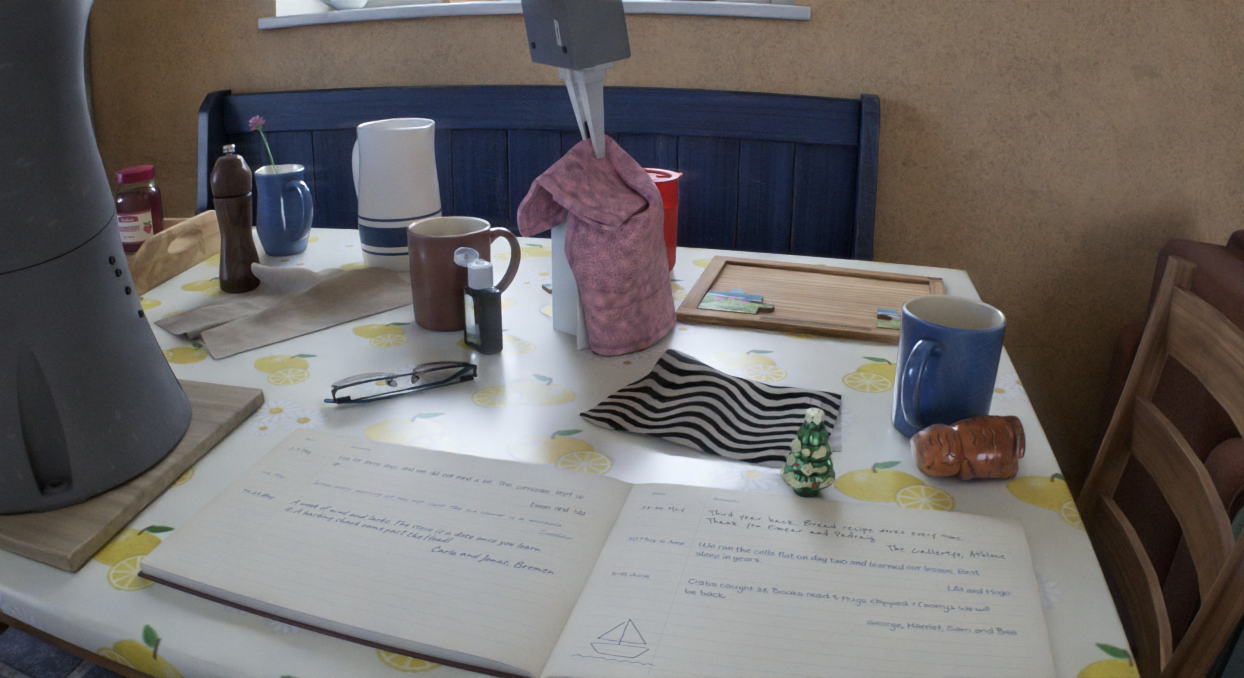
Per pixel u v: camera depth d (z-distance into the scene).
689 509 0.557
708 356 0.817
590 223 0.757
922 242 1.538
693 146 1.544
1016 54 1.383
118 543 0.508
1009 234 1.496
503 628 0.447
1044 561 0.504
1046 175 1.444
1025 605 0.450
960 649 0.420
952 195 1.497
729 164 1.542
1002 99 1.417
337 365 0.789
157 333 0.861
